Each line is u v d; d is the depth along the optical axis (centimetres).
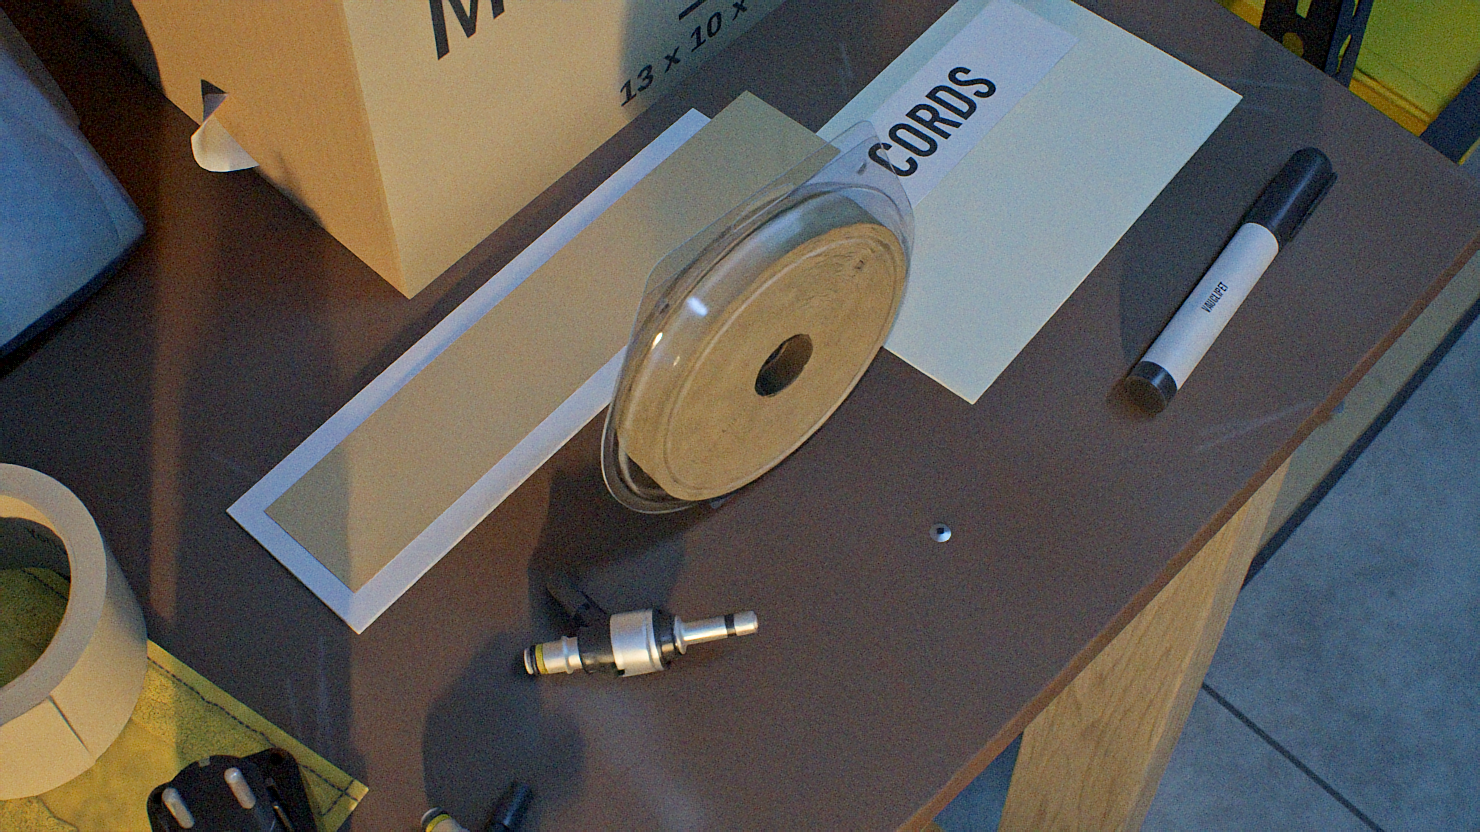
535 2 66.0
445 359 68.7
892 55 77.2
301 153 69.2
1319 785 149.9
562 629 62.9
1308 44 85.7
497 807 59.4
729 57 77.3
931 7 78.7
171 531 65.2
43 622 62.9
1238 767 151.1
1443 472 166.4
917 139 74.0
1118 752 113.5
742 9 76.9
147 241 72.6
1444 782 149.5
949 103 75.0
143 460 66.9
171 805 51.5
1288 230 70.1
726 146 73.9
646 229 71.7
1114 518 64.9
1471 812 147.8
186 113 76.1
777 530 64.9
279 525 65.0
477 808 59.4
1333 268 70.7
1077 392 67.8
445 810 59.3
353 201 68.5
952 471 66.1
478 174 69.5
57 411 68.2
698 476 61.6
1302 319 69.4
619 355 68.7
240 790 52.3
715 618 61.0
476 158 68.8
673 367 56.6
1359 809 148.5
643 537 64.8
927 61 76.8
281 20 62.6
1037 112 75.2
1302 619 158.6
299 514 65.2
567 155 73.3
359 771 60.1
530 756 60.4
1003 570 63.8
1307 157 71.5
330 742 60.7
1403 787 149.4
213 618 63.3
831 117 75.3
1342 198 72.7
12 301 63.6
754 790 59.6
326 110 64.8
